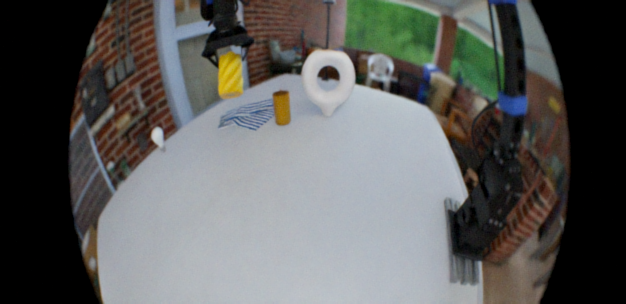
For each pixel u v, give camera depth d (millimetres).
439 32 2306
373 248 254
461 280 167
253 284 198
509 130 92
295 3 1694
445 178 386
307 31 2223
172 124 874
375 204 327
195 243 226
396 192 351
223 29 233
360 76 3481
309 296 195
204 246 227
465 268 172
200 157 421
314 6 2100
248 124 569
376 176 391
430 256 226
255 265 223
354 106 738
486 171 157
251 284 198
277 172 390
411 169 414
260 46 1522
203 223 263
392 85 3386
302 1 1795
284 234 272
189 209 280
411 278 203
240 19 307
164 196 289
